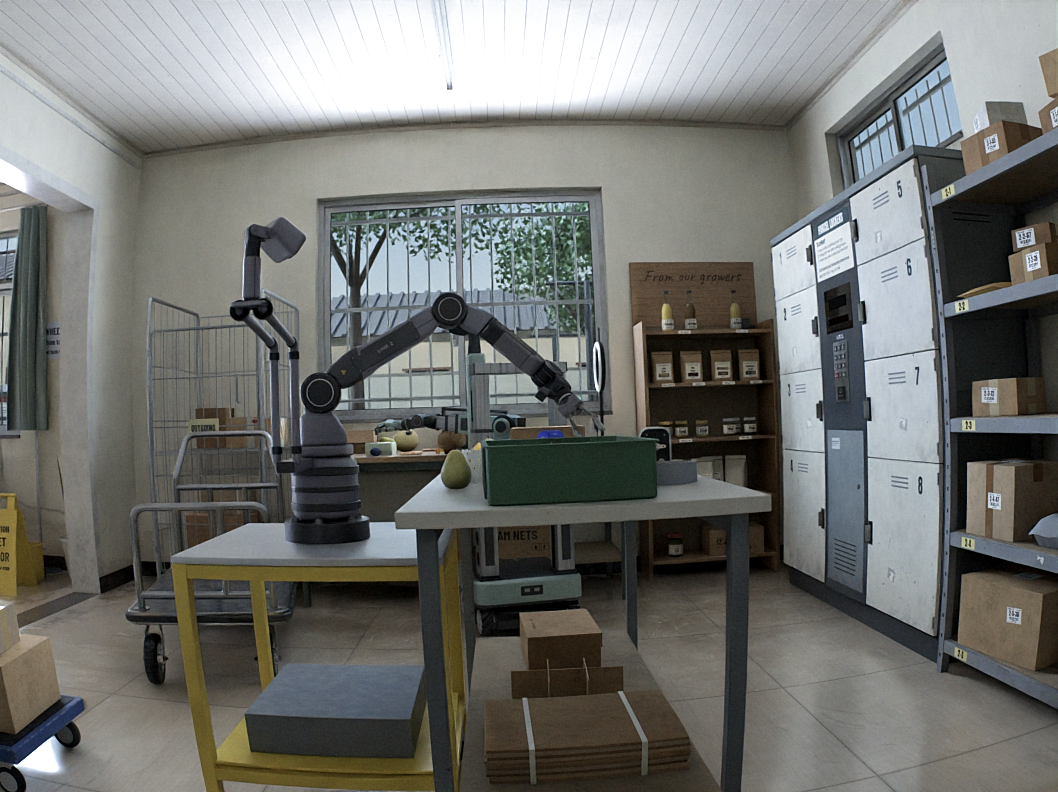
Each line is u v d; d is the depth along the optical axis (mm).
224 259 4803
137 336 4762
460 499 1525
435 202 4983
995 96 2554
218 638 3321
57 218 4763
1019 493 2078
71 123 3747
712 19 3492
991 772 1576
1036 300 2240
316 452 1761
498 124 4894
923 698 2197
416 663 3054
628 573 2660
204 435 3719
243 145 4828
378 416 4881
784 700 2393
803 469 3874
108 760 1853
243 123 4543
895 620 2871
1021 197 2359
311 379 1789
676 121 4923
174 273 4786
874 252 2954
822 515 3604
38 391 4601
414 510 1350
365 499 4785
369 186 4855
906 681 2384
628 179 4919
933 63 3119
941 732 1904
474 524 1331
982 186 2275
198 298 4787
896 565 2816
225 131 4635
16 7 2588
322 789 1851
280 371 4793
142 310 4769
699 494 1431
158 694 2488
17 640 1783
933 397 2540
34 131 3345
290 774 1519
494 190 4927
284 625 3624
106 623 3412
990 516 2203
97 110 3939
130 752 1939
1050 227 1877
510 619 3453
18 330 4542
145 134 4461
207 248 4801
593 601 4088
